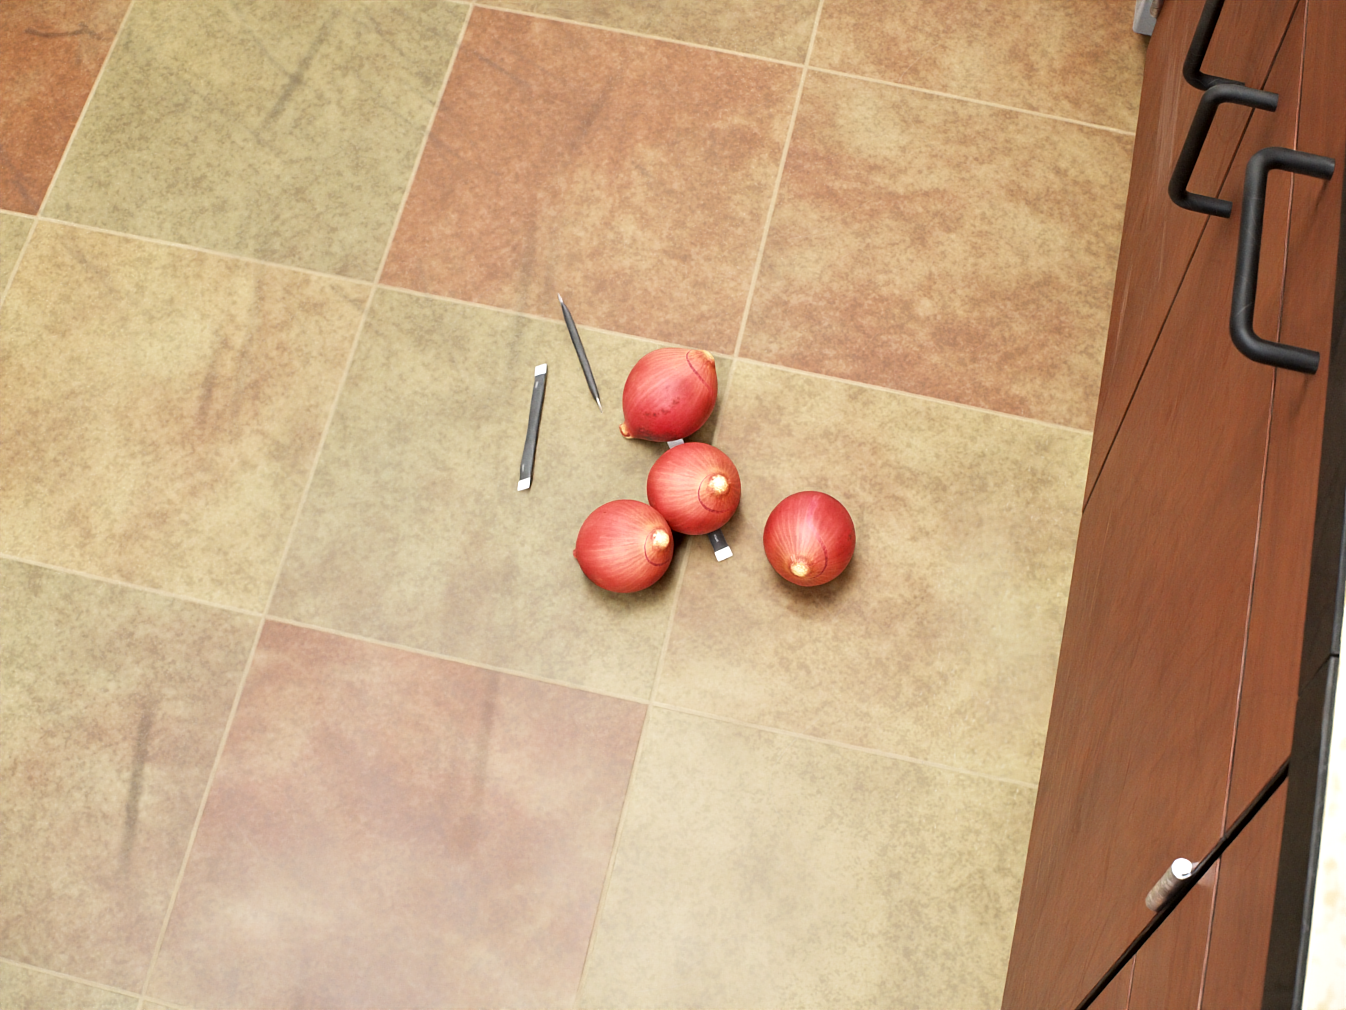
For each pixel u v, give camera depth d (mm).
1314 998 598
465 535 1654
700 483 1588
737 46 1869
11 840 1537
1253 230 846
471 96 1840
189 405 1701
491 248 1771
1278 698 770
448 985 1498
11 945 1502
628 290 1755
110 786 1558
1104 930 1047
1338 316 734
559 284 1756
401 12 1880
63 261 1759
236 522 1655
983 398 1716
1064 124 1839
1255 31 1154
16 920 1510
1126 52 1876
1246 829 775
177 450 1682
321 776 1565
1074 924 1152
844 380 1721
